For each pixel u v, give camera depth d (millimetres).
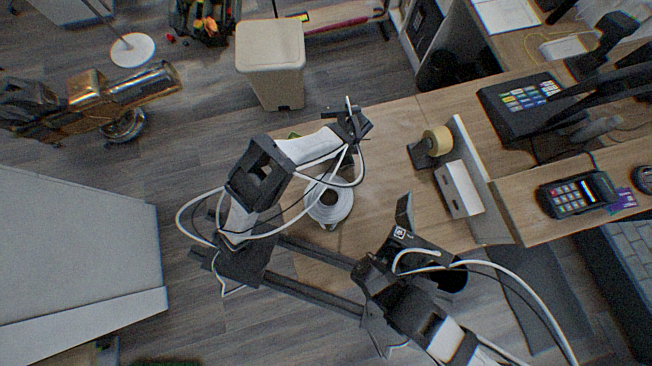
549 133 902
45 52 2079
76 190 1170
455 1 1407
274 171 406
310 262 773
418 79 1991
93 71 1519
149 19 2184
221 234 573
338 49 2107
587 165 656
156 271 1554
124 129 1781
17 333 808
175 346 1488
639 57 906
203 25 2011
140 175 1785
